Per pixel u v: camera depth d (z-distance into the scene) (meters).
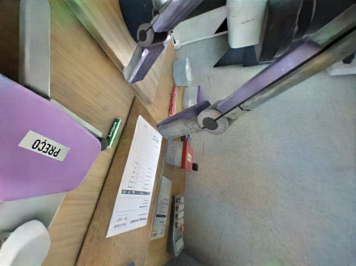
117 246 0.219
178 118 0.073
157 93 0.380
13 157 0.090
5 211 0.087
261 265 0.444
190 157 0.430
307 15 0.119
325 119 0.540
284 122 0.600
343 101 0.540
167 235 0.409
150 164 0.321
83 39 0.182
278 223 0.469
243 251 0.477
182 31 1.389
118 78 0.241
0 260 0.076
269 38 0.135
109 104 0.220
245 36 0.155
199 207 0.601
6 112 0.087
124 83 0.255
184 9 0.056
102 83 0.208
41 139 0.103
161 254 0.369
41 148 0.103
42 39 0.113
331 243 0.402
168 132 0.083
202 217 0.578
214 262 0.498
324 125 0.533
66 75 0.161
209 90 0.876
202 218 0.577
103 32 0.189
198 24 1.309
